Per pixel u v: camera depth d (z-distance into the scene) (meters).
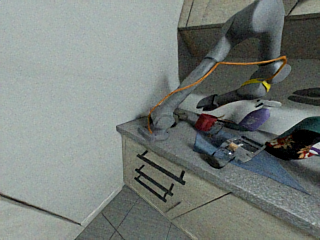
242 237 0.288
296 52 0.368
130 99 0.333
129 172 0.538
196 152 0.265
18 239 0.228
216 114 0.692
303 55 0.380
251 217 0.236
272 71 0.255
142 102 0.404
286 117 0.515
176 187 0.344
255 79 0.293
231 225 0.290
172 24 0.324
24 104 0.144
